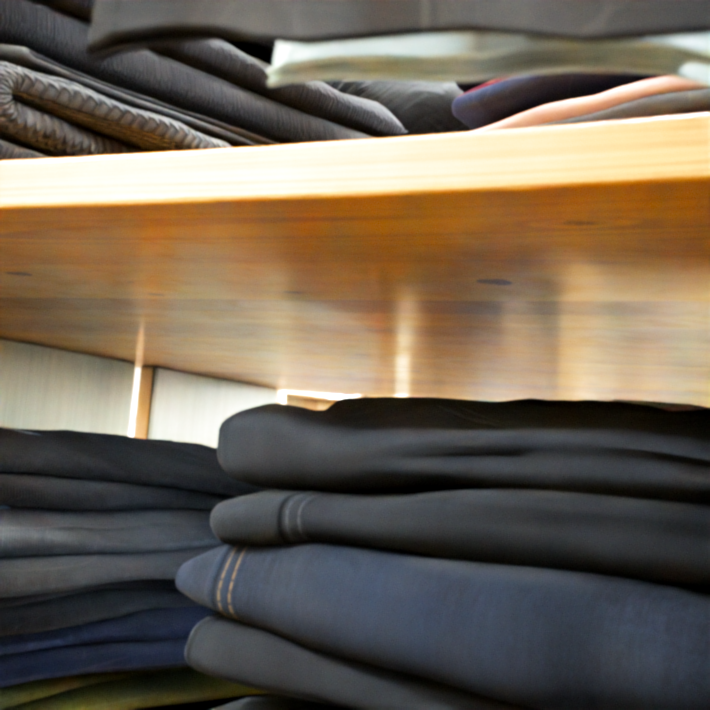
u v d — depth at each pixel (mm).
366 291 615
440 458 450
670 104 577
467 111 632
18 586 562
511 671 400
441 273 543
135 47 240
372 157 407
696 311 591
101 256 579
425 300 628
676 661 382
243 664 476
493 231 445
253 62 721
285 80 281
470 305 632
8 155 564
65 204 470
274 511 469
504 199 395
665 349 747
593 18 192
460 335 763
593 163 369
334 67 280
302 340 871
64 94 586
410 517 440
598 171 368
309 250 515
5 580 558
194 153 443
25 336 1026
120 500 695
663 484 405
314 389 1377
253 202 431
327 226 462
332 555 457
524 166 380
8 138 585
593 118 597
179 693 701
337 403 572
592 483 418
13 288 724
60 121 595
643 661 386
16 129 574
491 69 275
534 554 422
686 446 407
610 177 366
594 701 394
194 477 761
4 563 574
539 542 419
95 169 464
